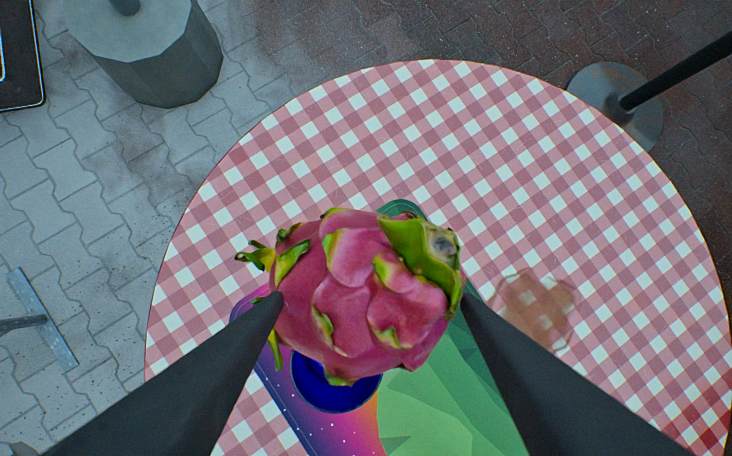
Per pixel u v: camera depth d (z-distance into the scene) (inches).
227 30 61.29
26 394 51.78
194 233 16.69
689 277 18.71
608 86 65.39
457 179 18.19
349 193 17.59
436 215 17.86
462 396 16.85
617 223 18.71
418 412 16.58
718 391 18.09
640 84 66.39
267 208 17.14
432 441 16.48
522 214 18.28
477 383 16.99
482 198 18.19
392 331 4.74
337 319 5.21
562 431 2.80
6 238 54.10
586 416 2.91
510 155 18.62
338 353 5.49
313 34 62.66
